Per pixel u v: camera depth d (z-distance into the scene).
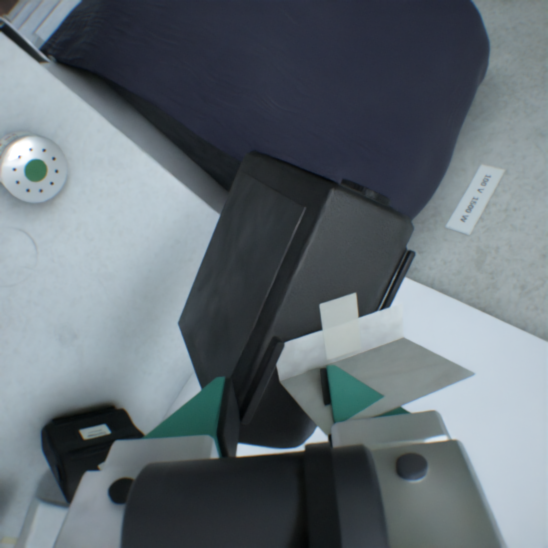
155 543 0.068
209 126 0.450
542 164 0.495
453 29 0.480
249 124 0.451
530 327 0.429
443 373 0.129
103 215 0.448
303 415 0.161
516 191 0.500
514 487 0.358
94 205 0.439
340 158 0.458
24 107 0.370
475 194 0.527
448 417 0.410
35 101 0.374
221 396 0.137
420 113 0.462
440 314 0.455
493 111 0.565
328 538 0.062
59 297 0.445
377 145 0.458
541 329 0.422
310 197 0.145
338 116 0.458
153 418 0.566
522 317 0.438
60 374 0.470
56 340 0.457
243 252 0.178
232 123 0.450
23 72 0.360
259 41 0.458
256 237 0.171
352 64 0.466
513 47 0.592
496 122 0.555
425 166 0.478
